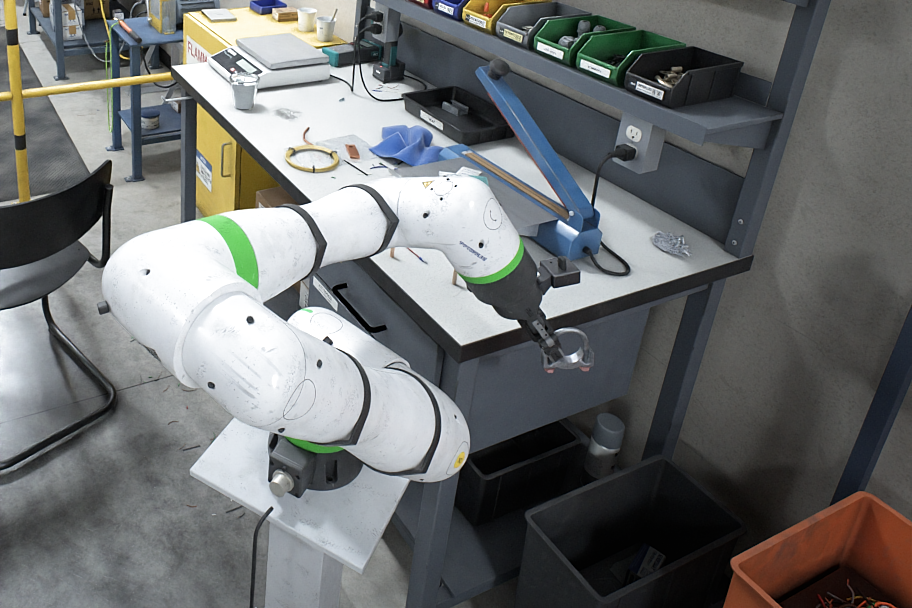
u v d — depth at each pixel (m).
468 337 1.329
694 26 1.699
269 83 2.395
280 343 0.733
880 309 1.427
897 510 1.440
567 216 1.572
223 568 1.875
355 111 2.262
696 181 1.671
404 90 2.433
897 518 1.315
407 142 2.047
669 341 1.852
